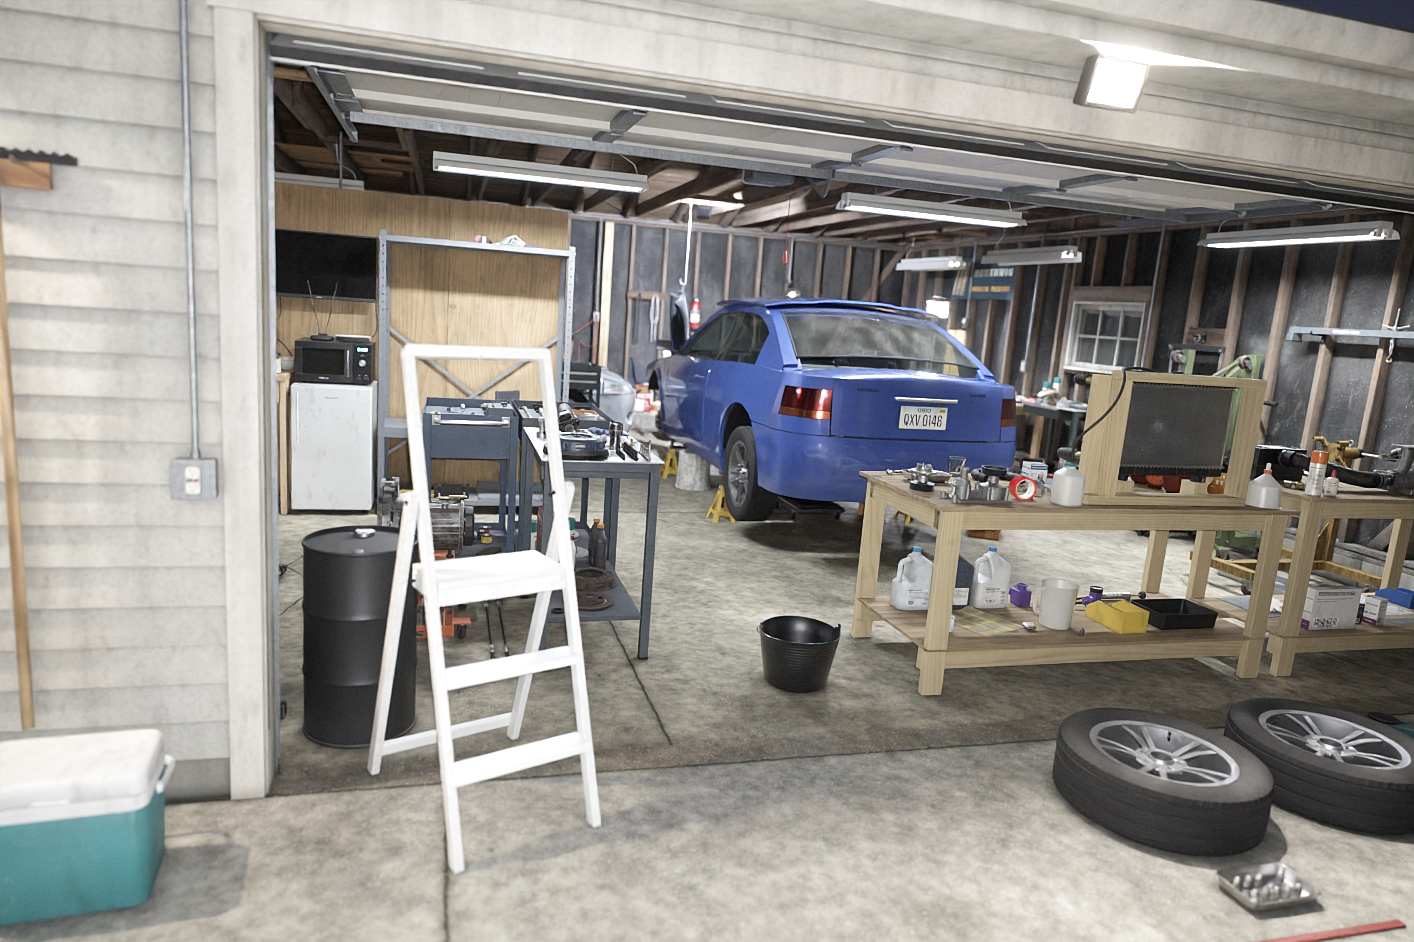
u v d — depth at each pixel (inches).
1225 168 129.37
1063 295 346.69
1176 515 154.67
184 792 102.24
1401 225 227.81
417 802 105.05
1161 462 157.76
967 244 411.12
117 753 85.60
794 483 208.89
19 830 79.60
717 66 101.68
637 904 90.06
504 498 206.32
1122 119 116.67
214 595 98.54
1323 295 247.64
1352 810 113.14
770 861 98.75
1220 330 276.03
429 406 197.06
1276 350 259.18
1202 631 163.88
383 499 146.76
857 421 205.50
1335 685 163.93
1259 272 267.28
